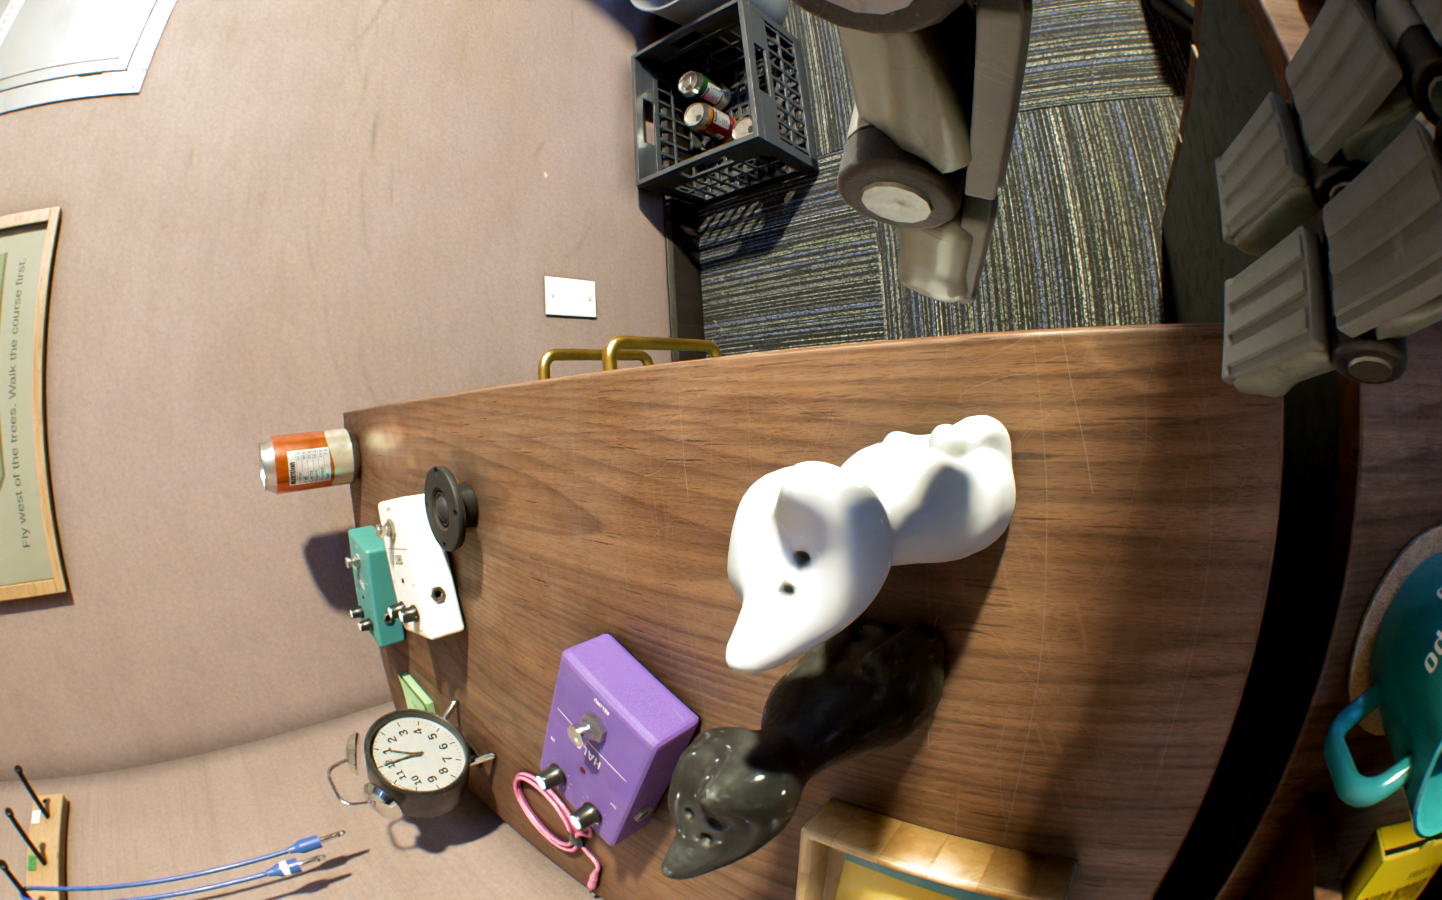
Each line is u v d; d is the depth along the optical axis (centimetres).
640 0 95.4
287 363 60.6
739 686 23.9
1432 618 5.5
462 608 41.9
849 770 20.5
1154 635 13.1
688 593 25.3
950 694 17.7
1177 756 12.1
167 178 42.4
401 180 71.7
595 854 34.8
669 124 116.1
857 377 19.1
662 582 26.3
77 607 33.3
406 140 71.3
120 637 38.3
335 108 61.0
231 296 53.3
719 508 23.6
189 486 49.3
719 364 22.9
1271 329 5.3
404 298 74.1
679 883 28.8
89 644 33.8
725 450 23.1
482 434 36.1
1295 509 19.7
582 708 25.8
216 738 47.2
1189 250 47.7
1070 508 14.9
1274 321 5.3
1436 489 7.5
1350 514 11.5
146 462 44.3
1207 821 21.5
